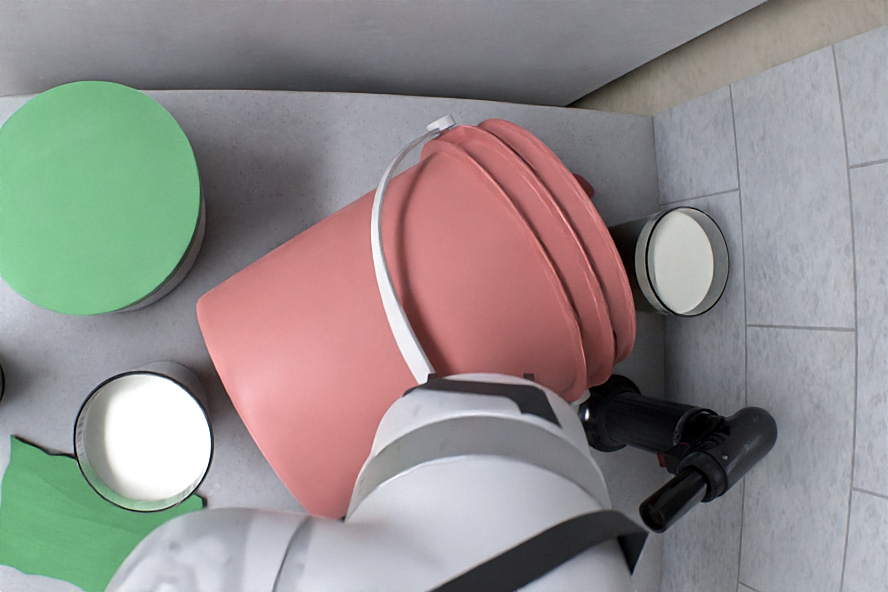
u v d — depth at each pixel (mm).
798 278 399
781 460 413
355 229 328
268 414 292
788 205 404
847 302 360
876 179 334
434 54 483
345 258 317
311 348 299
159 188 320
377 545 123
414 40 452
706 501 360
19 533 372
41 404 385
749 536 440
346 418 300
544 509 137
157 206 320
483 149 345
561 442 169
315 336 300
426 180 340
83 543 388
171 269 322
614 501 526
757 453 369
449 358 308
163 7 360
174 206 323
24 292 297
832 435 371
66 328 392
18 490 373
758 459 373
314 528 127
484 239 314
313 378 297
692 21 415
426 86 563
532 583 115
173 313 416
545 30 439
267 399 293
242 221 432
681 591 514
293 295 310
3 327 377
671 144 521
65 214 304
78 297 306
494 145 339
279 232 440
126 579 111
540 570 117
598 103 639
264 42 436
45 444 385
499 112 495
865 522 341
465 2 390
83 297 307
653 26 427
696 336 502
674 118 514
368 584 111
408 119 471
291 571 112
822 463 378
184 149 325
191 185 326
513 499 138
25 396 381
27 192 297
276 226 439
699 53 489
